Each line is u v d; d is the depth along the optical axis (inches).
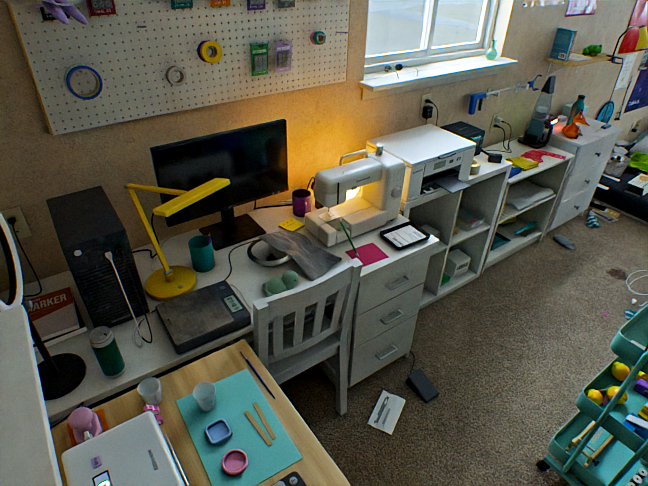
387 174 65.96
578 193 119.31
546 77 109.67
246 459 37.97
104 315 50.16
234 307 53.13
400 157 69.38
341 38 68.52
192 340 48.75
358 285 63.06
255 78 63.54
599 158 115.95
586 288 104.32
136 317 52.97
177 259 63.10
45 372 45.59
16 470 16.46
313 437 40.47
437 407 77.10
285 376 62.68
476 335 91.32
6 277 57.64
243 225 69.88
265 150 63.56
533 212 118.95
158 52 54.14
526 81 105.63
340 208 70.05
